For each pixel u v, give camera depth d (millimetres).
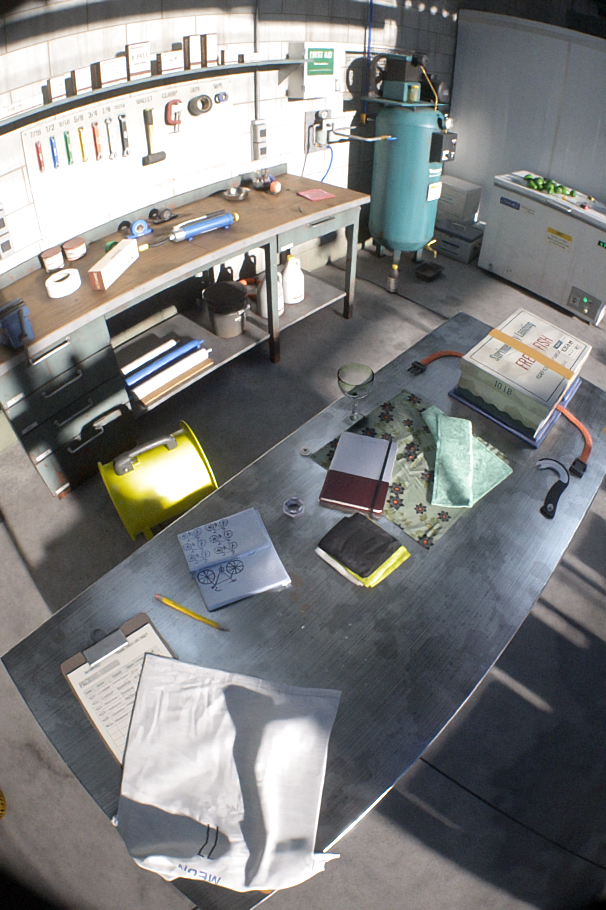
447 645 872
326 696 801
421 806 1286
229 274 2999
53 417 1801
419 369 1414
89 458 2076
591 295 3112
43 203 1766
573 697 1530
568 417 1303
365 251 3880
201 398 2608
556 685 1574
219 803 647
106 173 1930
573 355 1283
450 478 1135
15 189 1616
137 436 2257
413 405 1320
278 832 615
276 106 2417
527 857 1092
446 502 1099
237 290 2546
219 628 882
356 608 928
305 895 1043
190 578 959
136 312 2605
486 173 3784
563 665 1630
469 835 1190
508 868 1071
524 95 3016
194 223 2192
